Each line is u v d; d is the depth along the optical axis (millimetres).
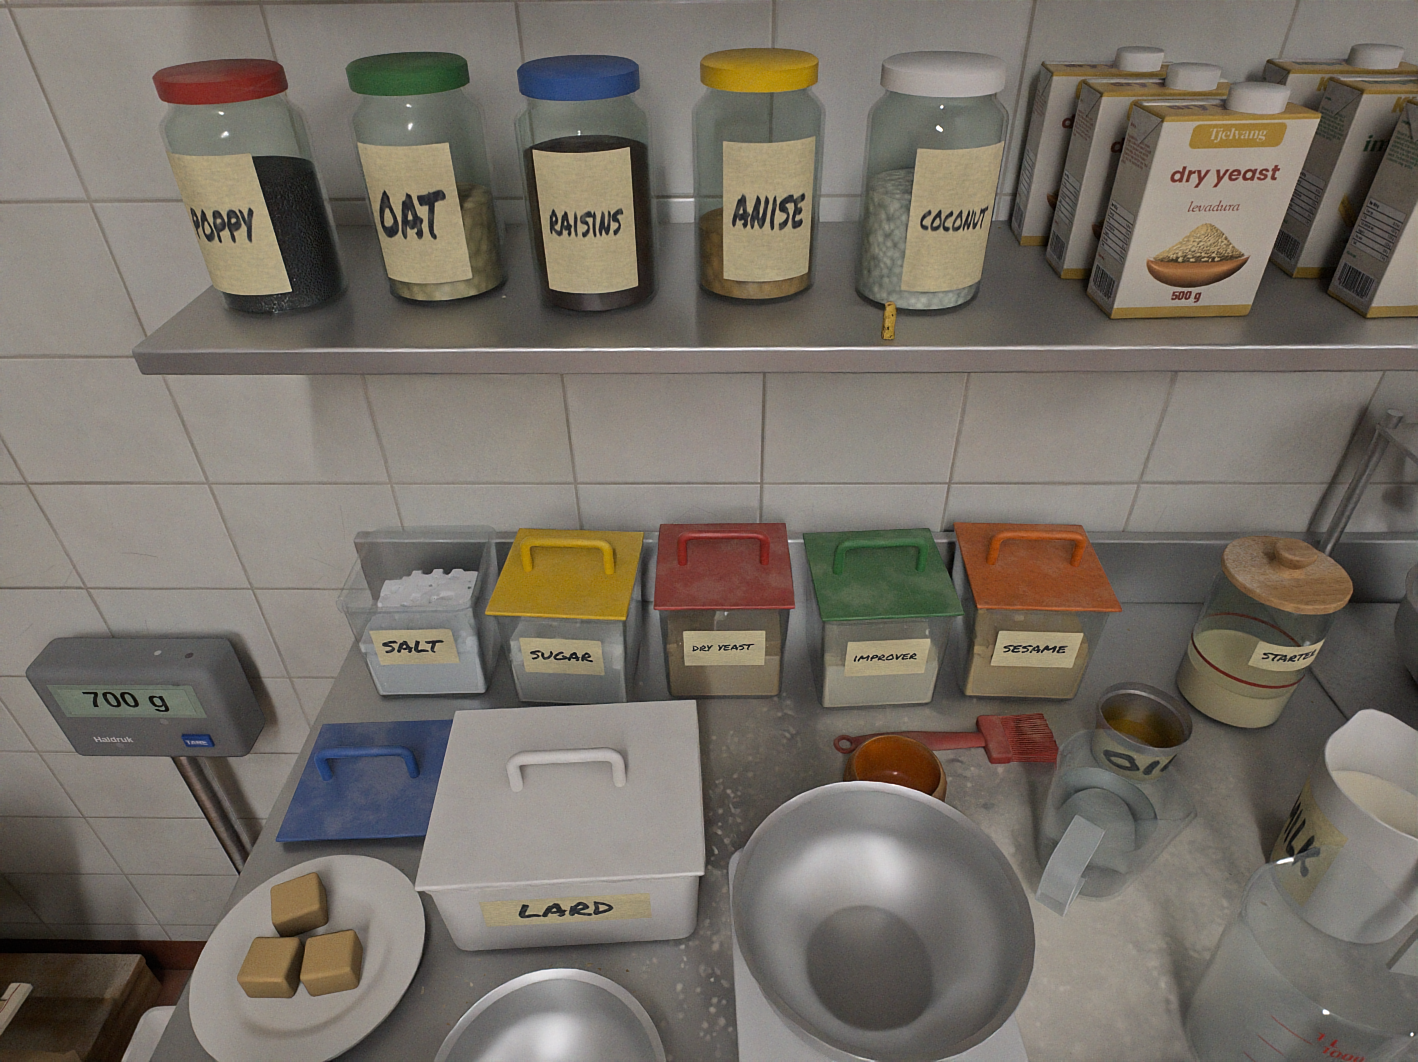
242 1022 645
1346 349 569
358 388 891
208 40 708
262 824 1332
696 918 695
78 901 1468
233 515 989
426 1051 637
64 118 745
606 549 838
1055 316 608
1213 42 696
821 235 748
